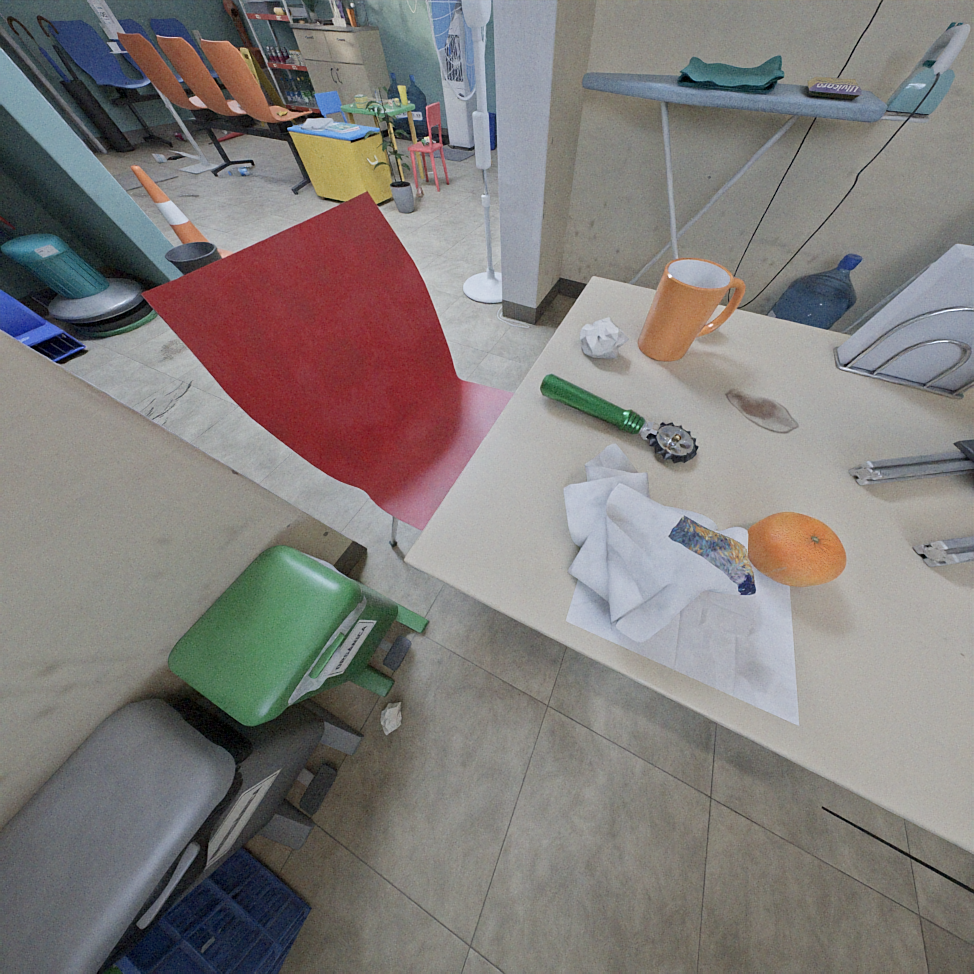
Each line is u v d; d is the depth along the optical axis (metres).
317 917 0.599
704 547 0.183
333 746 0.707
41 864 0.375
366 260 0.493
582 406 0.318
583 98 1.197
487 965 0.573
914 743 0.191
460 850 0.649
